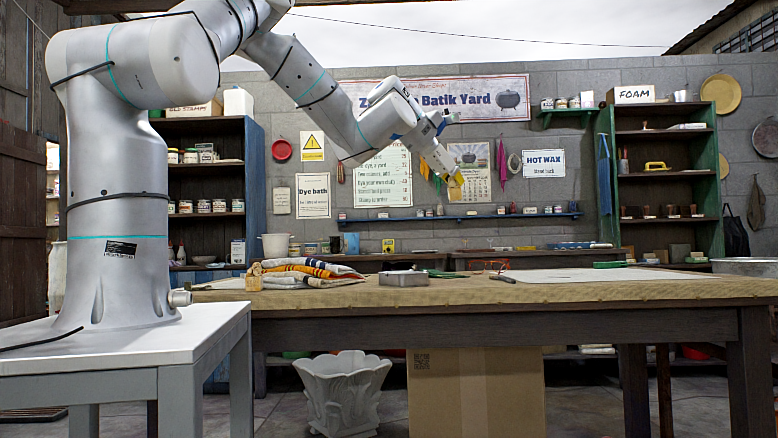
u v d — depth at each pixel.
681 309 1.055
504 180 3.266
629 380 1.560
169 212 3.078
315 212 3.322
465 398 1.748
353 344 1.067
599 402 2.565
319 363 2.375
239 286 1.251
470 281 1.216
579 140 3.308
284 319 1.074
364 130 1.131
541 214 3.228
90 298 0.593
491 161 3.314
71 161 0.615
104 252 0.601
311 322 1.072
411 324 1.067
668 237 3.244
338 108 1.096
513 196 3.299
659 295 1.015
